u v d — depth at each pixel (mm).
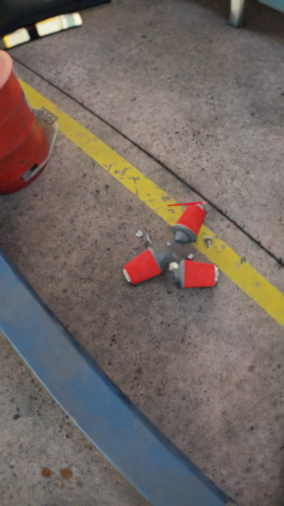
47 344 934
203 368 1028
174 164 1305
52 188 1316
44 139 1314
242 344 1043
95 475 931
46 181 1331
